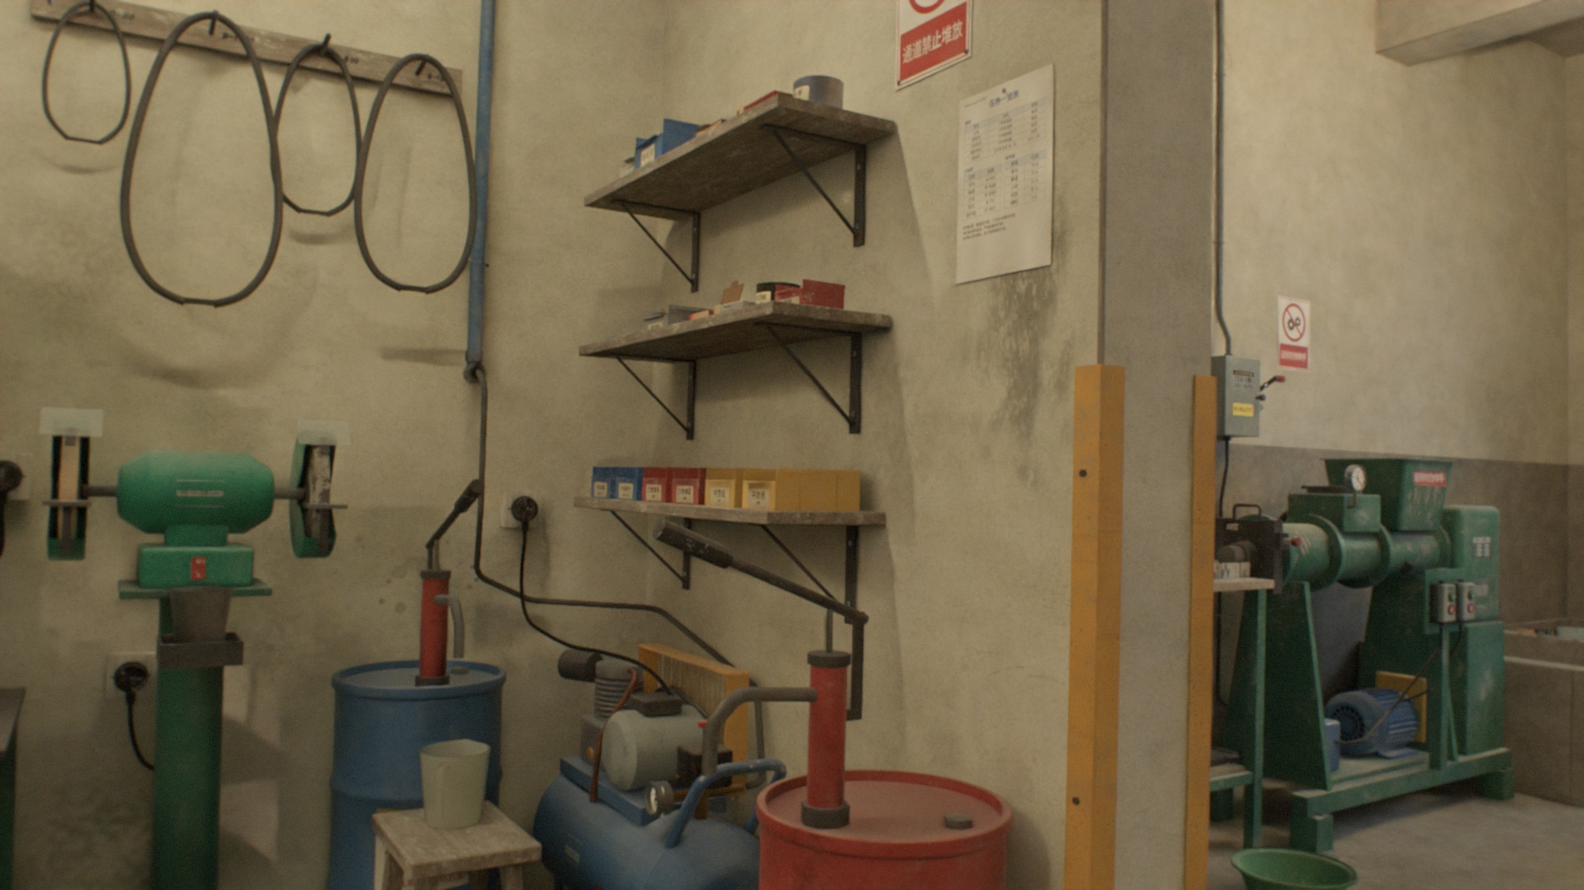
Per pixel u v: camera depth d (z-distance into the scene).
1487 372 4.932
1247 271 4.020
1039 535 1.625
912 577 1.871
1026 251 1.665
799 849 1.460
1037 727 1.613
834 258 2.105
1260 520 3.307
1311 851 3.181
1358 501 3.493
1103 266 1.546
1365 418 4.409
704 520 2.507
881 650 1.935
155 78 2.122
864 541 1.990
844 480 1.921
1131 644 1.564
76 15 2.104
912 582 1.870
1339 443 4.311
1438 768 3.506
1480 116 4.939
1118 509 1.548
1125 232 1.569
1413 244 4.619
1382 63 4.519
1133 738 1.565
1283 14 4.164
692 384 2.562
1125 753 1.556
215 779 1.991
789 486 1.862
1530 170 5.183
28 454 2.046
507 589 2.534
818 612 2.105
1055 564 1.596
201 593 1.822
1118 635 1.545
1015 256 1.684
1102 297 1.544
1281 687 3.384
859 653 1.562
